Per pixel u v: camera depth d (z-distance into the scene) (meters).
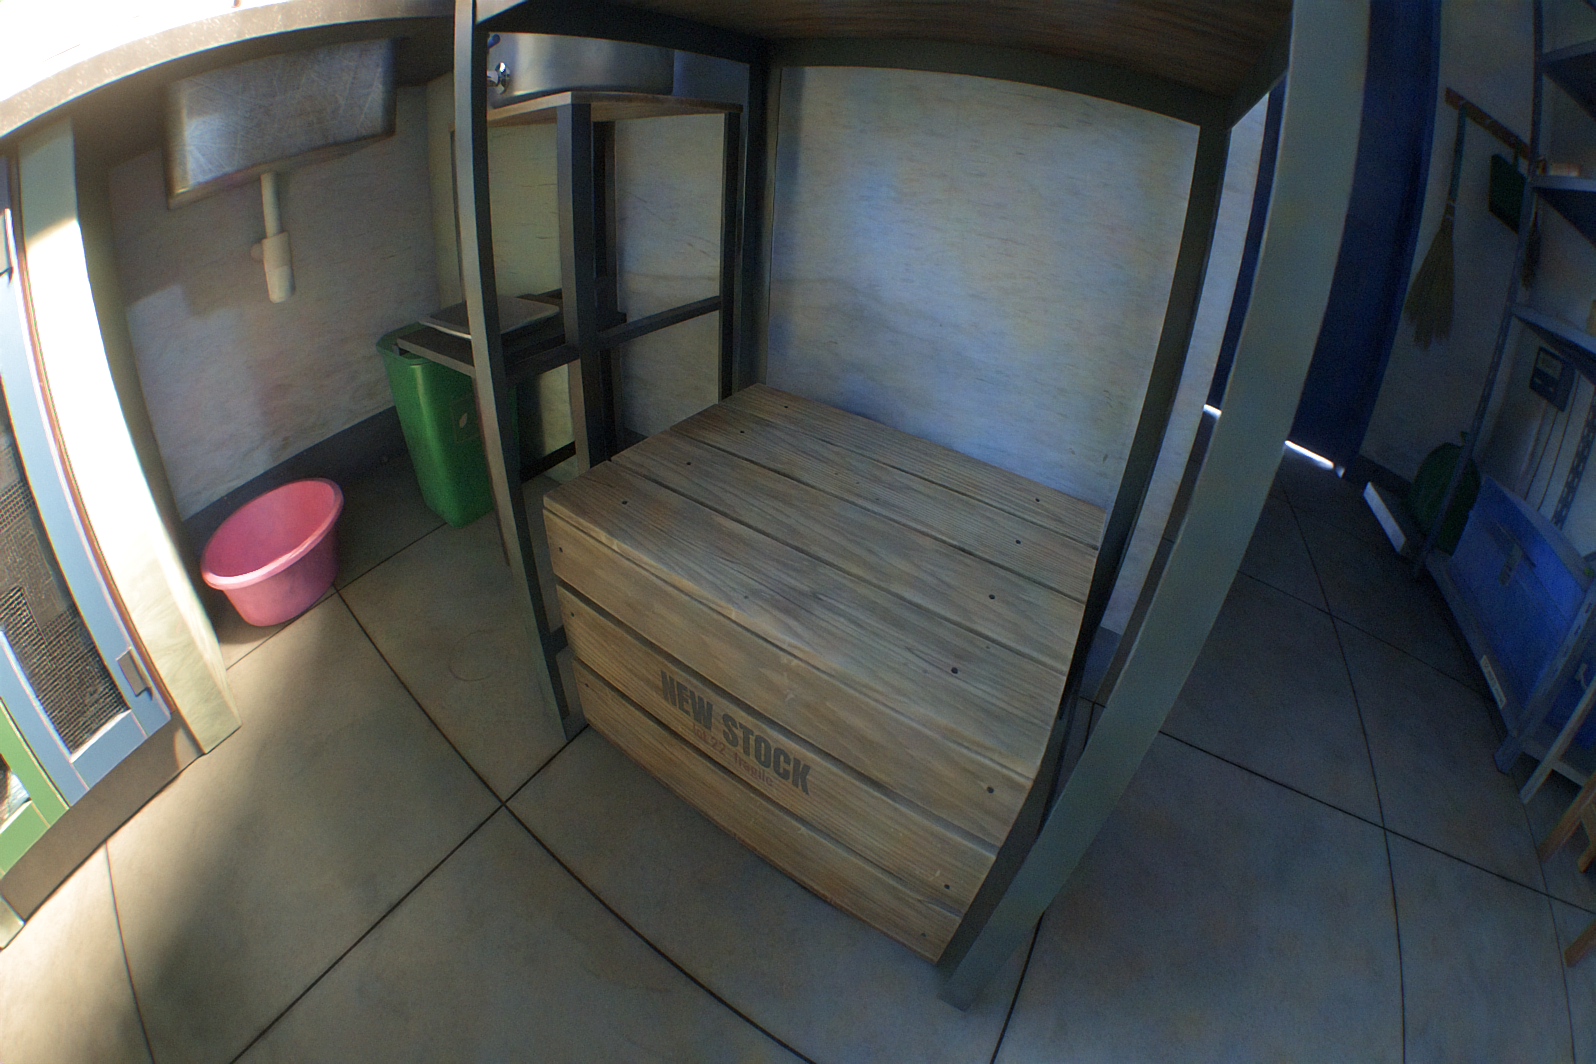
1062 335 0.649
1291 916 0.508
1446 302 1.195
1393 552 1.309
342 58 0.501
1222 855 0.596
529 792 0.629
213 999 0.299
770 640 0.436
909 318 0.747
